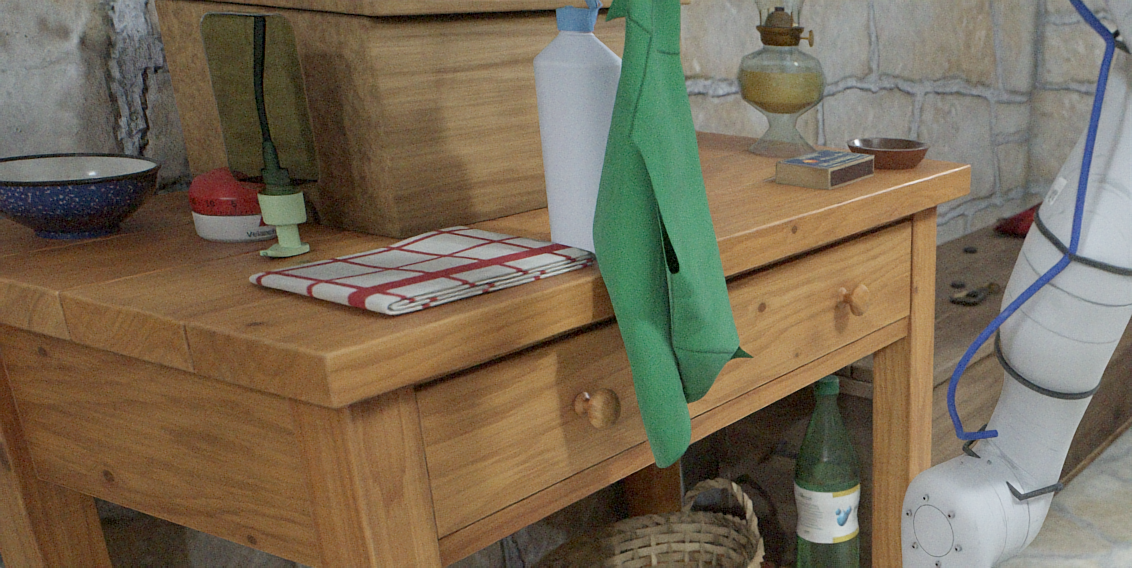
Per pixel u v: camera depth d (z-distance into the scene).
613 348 1.087
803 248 1.262
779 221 1.215
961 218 2.824
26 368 1.030
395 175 1.056
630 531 1.704
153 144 1.205
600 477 1.114
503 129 1.150
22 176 1.059
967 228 2.863
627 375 1.111
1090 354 0.904
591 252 1.020
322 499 0.897
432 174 1.090
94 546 1.141
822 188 1.367
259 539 0.978
